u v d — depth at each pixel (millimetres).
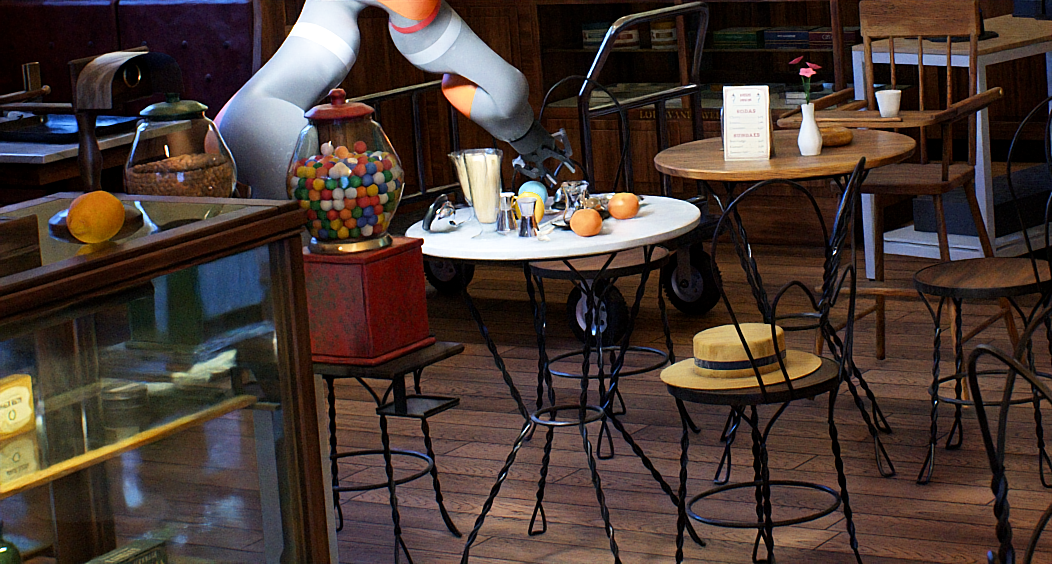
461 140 9754
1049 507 2646
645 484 6330
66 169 7317
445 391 7396
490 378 7511
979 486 6110
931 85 10556
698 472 6400
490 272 9032
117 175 8358
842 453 6473
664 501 6177
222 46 7992
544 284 8765
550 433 5809
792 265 8779
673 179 9316
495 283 8840
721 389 5271
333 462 6053
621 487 6319
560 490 6331
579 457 6612
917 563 5586
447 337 8077
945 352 7424
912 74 9422
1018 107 10379
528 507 6209
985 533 5756
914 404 6886
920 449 6457
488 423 7011
